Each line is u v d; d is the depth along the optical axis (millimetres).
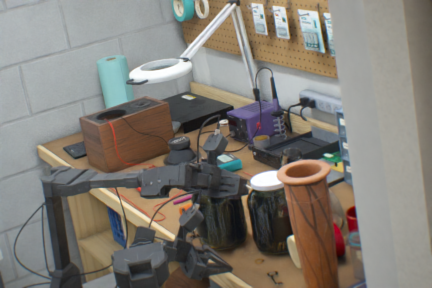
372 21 885
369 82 918
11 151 3265
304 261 1854
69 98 3332
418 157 882
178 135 3108
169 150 2947
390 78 885
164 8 3446
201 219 1890
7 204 3294
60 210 2146
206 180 1981
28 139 3287
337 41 948
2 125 3232
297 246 1857
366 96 930
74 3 3277
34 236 3365
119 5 3359
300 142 2724
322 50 2575
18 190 3304
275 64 2952
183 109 3255
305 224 1814
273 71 2977
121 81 3243
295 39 2753
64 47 3288
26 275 3377
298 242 1846
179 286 2652
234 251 2162
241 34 3050
